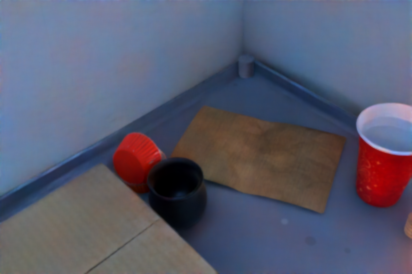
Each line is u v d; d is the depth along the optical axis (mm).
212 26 797
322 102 721
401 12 602
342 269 549
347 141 688
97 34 660
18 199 644
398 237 574
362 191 601
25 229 493
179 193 625
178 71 797
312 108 740
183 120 742
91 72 684
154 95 788
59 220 497
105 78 706
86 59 668
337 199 617
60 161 729
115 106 745
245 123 715
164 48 752
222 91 786
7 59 597
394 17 612
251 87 789
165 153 695
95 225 490
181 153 668
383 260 554
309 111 738
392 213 598
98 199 513
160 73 772
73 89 679
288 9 742
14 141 660
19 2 572
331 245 571
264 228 593
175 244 466
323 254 563
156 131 729
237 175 646
